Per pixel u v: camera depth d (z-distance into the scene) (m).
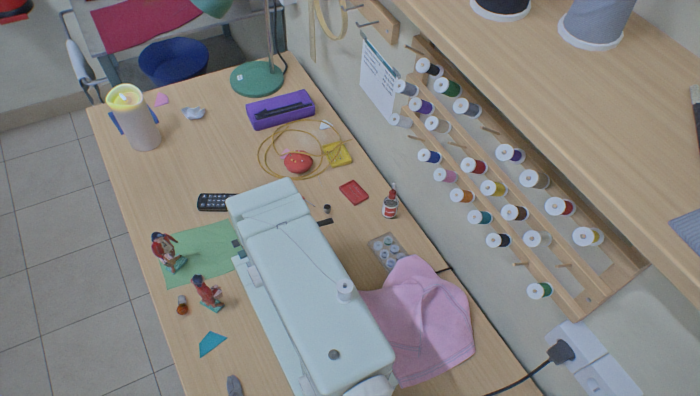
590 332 0.799
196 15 1.455
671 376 0.681
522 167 0.789
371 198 1.221
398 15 0.939
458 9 0.505
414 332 0.997
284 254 0.802
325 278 0.780
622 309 0.714
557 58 0.466
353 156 1.296
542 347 0.958
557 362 0.809
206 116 1.361
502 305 1.034
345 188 1.232
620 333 0.739
